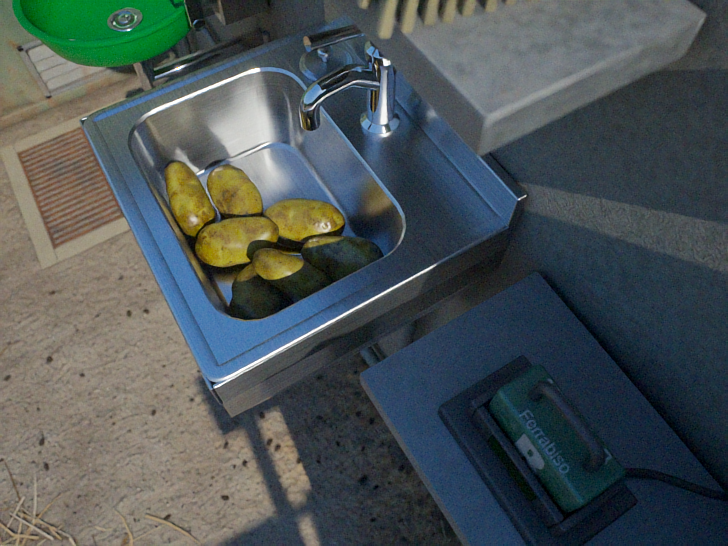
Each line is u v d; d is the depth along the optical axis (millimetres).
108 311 1657
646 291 501
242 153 833
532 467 472
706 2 335
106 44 824
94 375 1563
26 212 1826
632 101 419
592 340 586
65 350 1598
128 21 951
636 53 318
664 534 496
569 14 327
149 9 968
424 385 564
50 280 1708
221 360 553
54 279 1710
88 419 1504
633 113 424
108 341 1611
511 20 324
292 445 1472
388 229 686
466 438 519
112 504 1400
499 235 630
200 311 578
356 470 1442
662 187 432
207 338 564
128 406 1521
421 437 539
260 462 1452
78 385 1549
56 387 1547
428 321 1048
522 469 471
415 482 1426
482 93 296
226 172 754
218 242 705
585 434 411
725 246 406
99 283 1703
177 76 1078
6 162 1928
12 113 1991
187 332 565
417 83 332
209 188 764
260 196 754
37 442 1474
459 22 323
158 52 891
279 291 696
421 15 322
